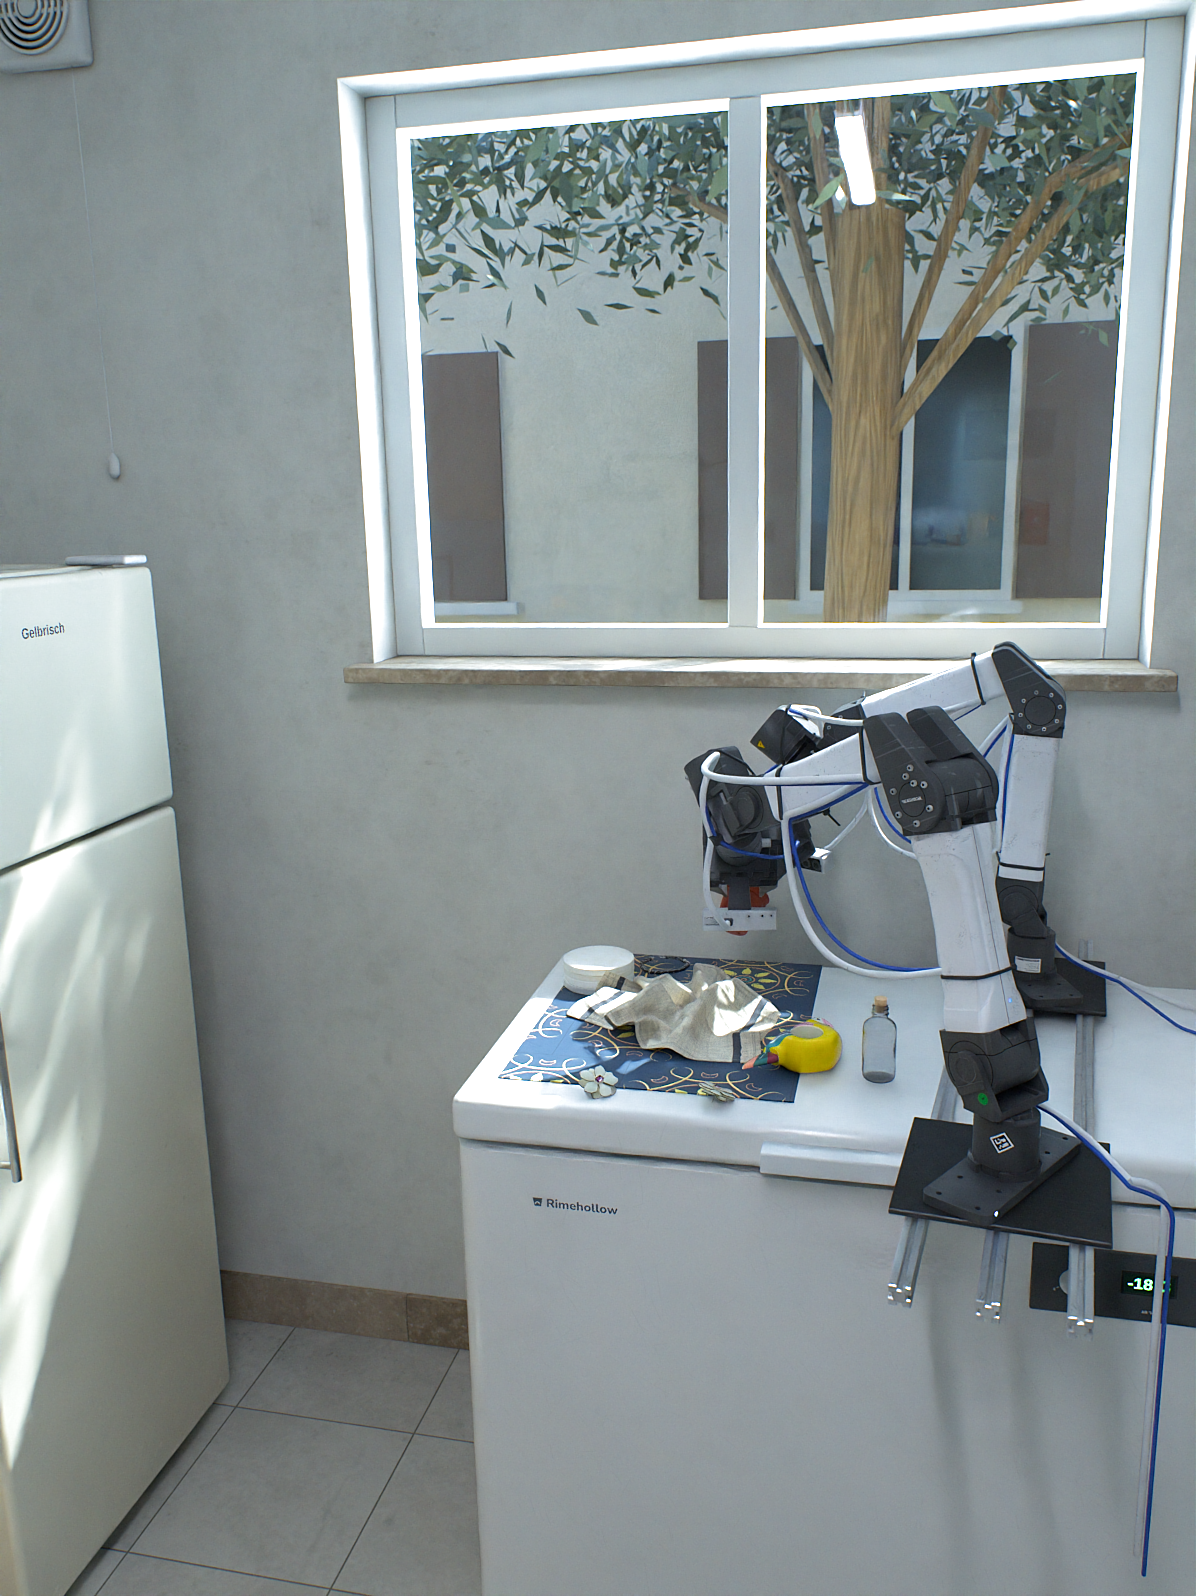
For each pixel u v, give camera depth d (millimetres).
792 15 1817
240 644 2229
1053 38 1838
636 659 2146
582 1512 1640
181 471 2182
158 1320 2067
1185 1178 1362
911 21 1794
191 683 2267
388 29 1946
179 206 2080
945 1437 1499
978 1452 1494
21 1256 1739
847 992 1839
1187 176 1752
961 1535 1523
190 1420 2171
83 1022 1853
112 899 1911
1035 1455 1478
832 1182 1463
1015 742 1711
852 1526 1554
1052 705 1671
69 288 2154
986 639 2041
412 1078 2344
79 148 2096
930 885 1282
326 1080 2387
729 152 1968
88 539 2250
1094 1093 1518
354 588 2158
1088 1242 1178
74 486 2233
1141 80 1831
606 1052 1654
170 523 2208
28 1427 1766
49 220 2135
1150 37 1811
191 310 2114
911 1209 1234
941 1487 1515
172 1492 2105
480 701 2152
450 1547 1981
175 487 2191
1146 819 1951
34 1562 1788
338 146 2001
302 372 2095
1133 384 1913
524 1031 1731
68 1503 1857
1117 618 1990
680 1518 1608
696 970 1848
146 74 2044
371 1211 2429
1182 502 1843
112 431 2194
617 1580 1651
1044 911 1810
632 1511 1622
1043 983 1757
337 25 1961
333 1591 1907
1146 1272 1396
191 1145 2146
